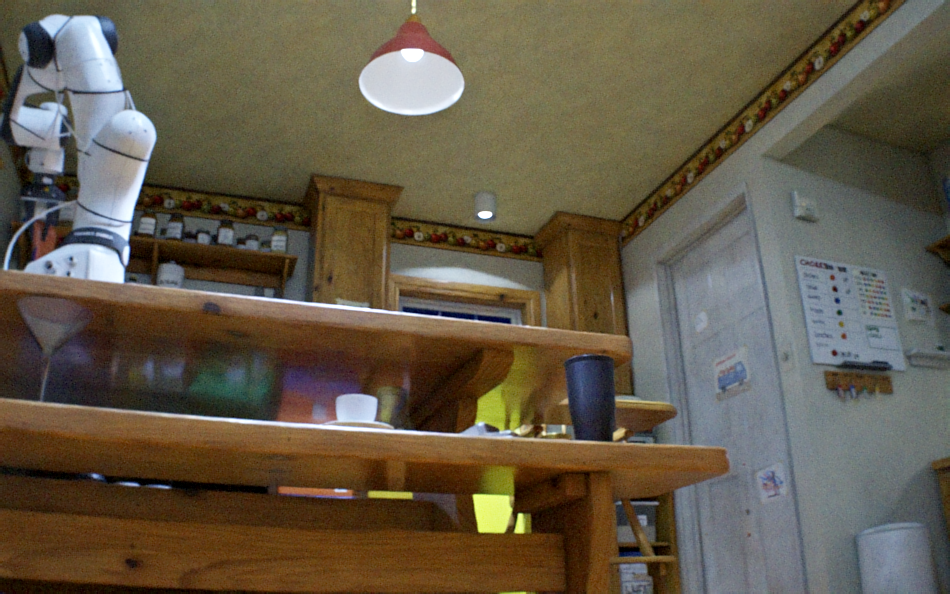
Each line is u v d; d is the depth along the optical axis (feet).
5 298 4.274
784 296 11.206
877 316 11.643
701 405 13.355
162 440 3.239
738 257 12.805
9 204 12.357
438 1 10.204
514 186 14.693
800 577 10.111
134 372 5.581
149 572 3.375
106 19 5.518
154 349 5.125
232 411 6.613
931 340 11.969
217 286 13.947
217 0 9.975
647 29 10.771
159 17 10.187
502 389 6.141
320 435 3.480
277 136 12.955
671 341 14.115
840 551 9.916
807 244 11.698
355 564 3.706
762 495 11.544
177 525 3.492
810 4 10.241
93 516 3.377
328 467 3.702
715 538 12.523
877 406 11.043
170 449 3.318
